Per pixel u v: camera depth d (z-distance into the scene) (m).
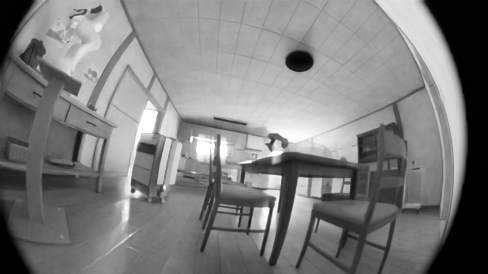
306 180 4.149
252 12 1.247
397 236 0.356
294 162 0.734
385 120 1.883
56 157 0.554
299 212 2.016
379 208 0.303
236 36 1.702
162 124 4.024
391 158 1.564
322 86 2.296
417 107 0.839
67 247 0.175
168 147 1.573
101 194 1.002
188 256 0.615
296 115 3.825
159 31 1.623
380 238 0.510
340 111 2.911
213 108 4.448
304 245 0.573
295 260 0.627
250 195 0.806
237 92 3.297
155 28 1.549
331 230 1.071
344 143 3.416
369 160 2.138
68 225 0.307
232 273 0.515
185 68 2.612
